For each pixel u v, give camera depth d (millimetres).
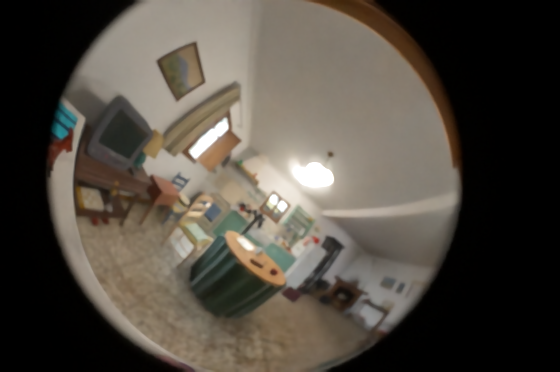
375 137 836
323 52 599
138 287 296
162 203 1152
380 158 919
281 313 1015
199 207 1312
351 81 650
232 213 2599
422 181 397
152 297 322
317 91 1034
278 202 3308
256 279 716
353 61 471
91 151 188
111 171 373
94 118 222
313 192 2956
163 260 813
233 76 1211
